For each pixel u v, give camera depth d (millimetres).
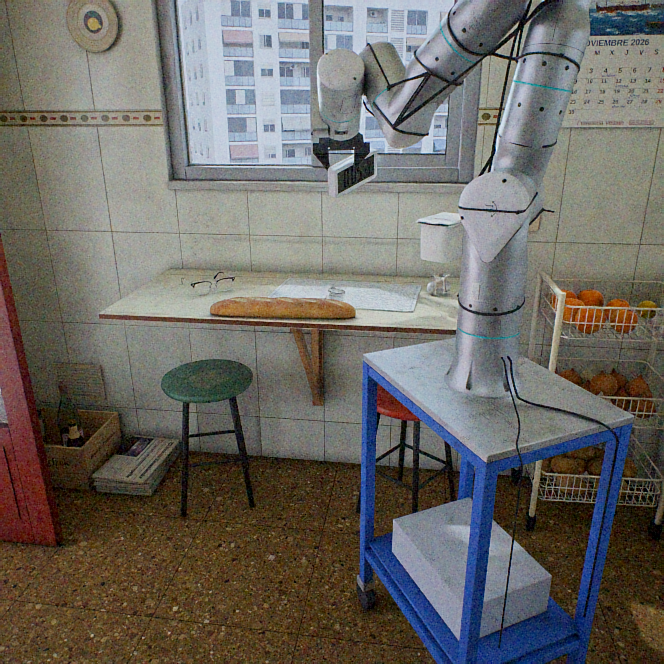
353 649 1479
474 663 1133
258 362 2161
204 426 2295
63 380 2305
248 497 1994
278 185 1907
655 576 1703
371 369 1327
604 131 1727
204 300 1726
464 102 1791
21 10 1845
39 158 2008
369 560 1507
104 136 1948
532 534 1873
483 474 976
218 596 1643
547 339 1973
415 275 1961
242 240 2006
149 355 2218
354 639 1507
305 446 2260
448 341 1426
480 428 1039
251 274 1993
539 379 1224
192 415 2285
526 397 1149
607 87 1678
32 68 1904
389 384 1254
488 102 1745
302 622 1558
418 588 1378
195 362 2046
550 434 1018
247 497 2060
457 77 1093
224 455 2311
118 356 2239
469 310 1119
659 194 1766
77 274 2142
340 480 2151
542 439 1003
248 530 1899
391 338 2053
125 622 1561
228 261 2040
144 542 1849
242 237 2002
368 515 1492
